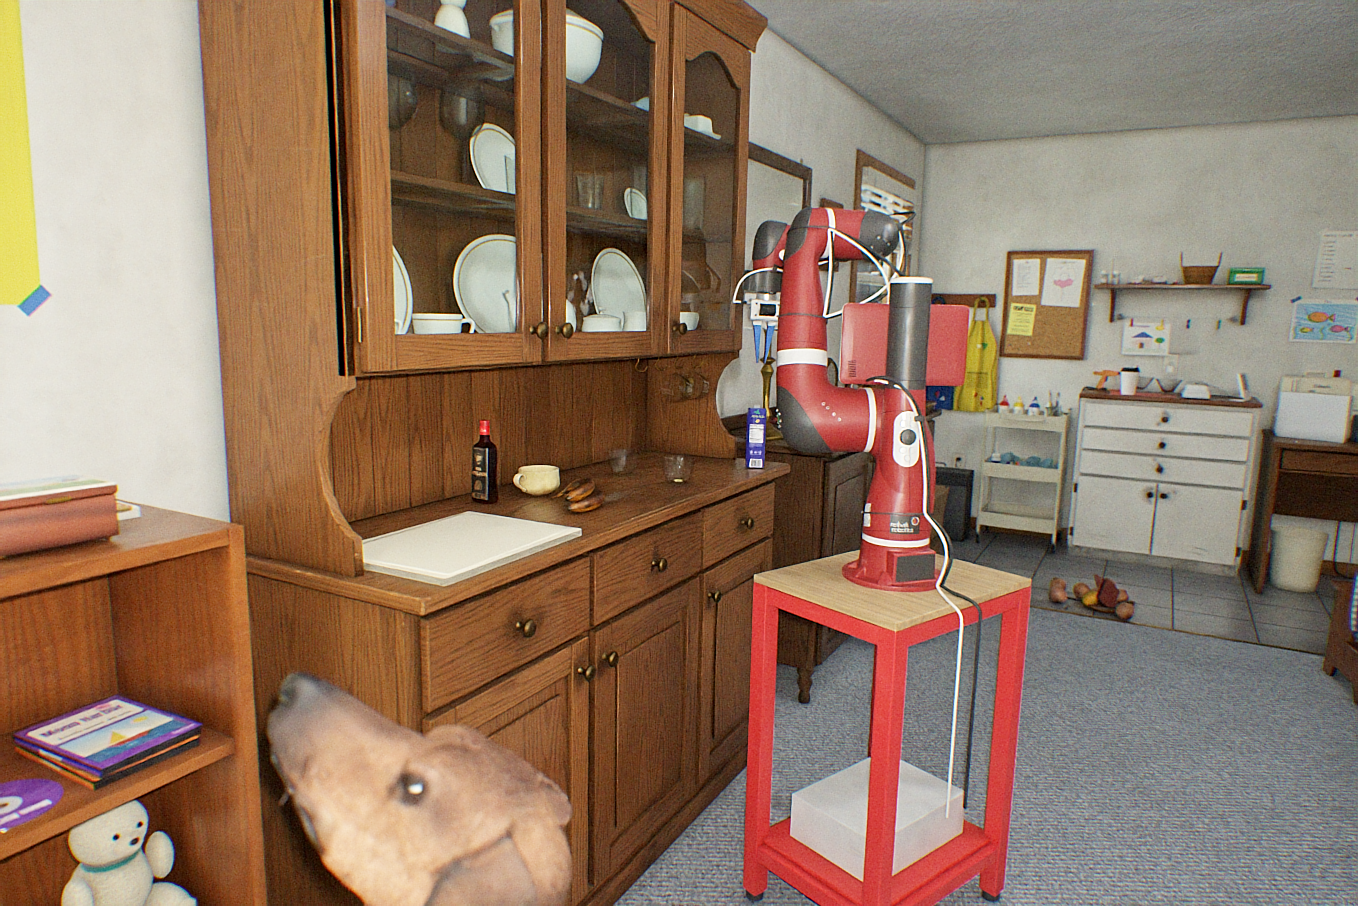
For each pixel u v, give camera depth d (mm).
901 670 1573
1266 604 4037
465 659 1381
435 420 1853
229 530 1143
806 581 1778
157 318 1354
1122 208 4773
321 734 714
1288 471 4063
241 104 1321
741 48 2255
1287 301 4471
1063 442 4734
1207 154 4553
